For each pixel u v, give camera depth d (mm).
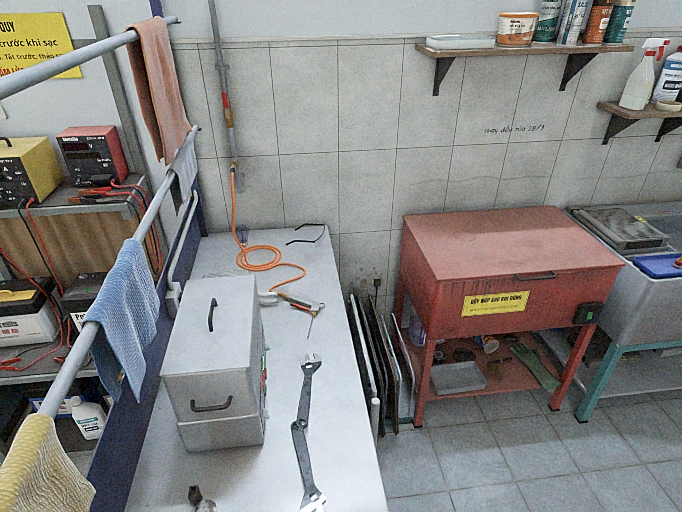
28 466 481
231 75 1554
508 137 1828
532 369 2050
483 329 1708
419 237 1775
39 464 501
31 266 1869
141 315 848
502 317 1683
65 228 1790
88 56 721
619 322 1735
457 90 1688
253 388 915
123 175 1615
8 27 1385
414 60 1605
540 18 1518
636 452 1916
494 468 1860
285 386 1175
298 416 1081
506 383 2004
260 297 1504
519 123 1798
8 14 1366
